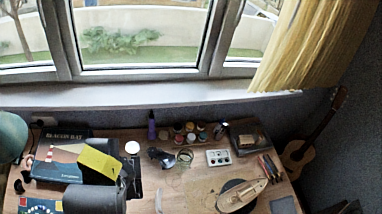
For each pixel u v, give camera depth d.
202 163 0.763
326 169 1.007
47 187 0.557
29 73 0.612
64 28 0.549
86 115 0.771
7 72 0.586
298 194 1.246
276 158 0.796
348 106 0.879
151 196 0.626
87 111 0.752
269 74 0.707
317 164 1.117
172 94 0.754
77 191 0.171
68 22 0.539
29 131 0.734
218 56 0.736
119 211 0.171
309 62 0.715
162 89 0.770
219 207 0.557
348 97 0.882
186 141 0.837
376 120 0.623
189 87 0.799
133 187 0.326
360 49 0.753
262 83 0.756
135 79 0.775
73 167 0.607
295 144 1.099
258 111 1.006
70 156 0.639
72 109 0.648
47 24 0.501
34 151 0.663
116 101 0.688
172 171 0.721
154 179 0.684
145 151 0.780
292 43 0.593
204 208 0.601
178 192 0.650
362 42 0.728
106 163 0.225
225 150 0.809
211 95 0.776
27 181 0.533
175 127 0.811
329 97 1.067
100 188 0.185
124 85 0.761
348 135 0.854
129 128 0.891
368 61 0.695
